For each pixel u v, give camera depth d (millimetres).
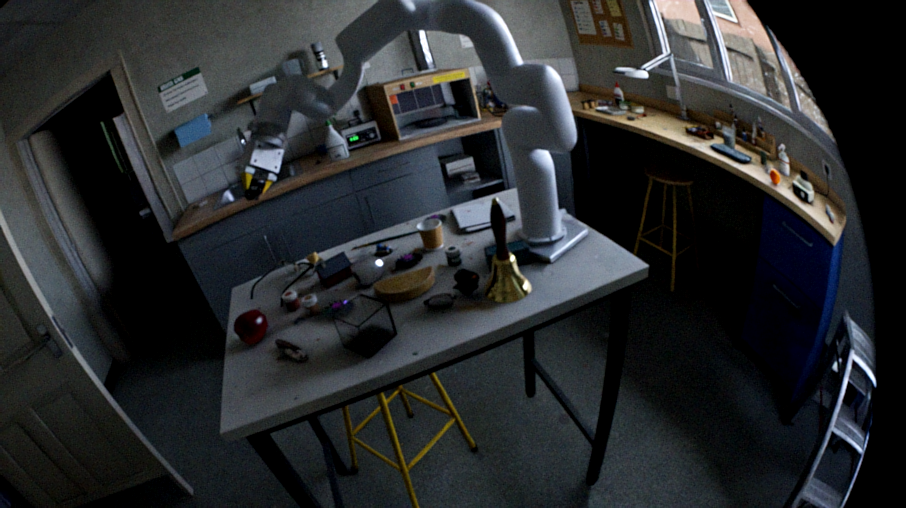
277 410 756
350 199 2229
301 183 2079
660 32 1458
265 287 1162
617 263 804
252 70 2155
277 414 752
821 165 656
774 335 1140
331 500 1622
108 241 3107
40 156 2111
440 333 795
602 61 2151
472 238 1050
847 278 710
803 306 894
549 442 1532
